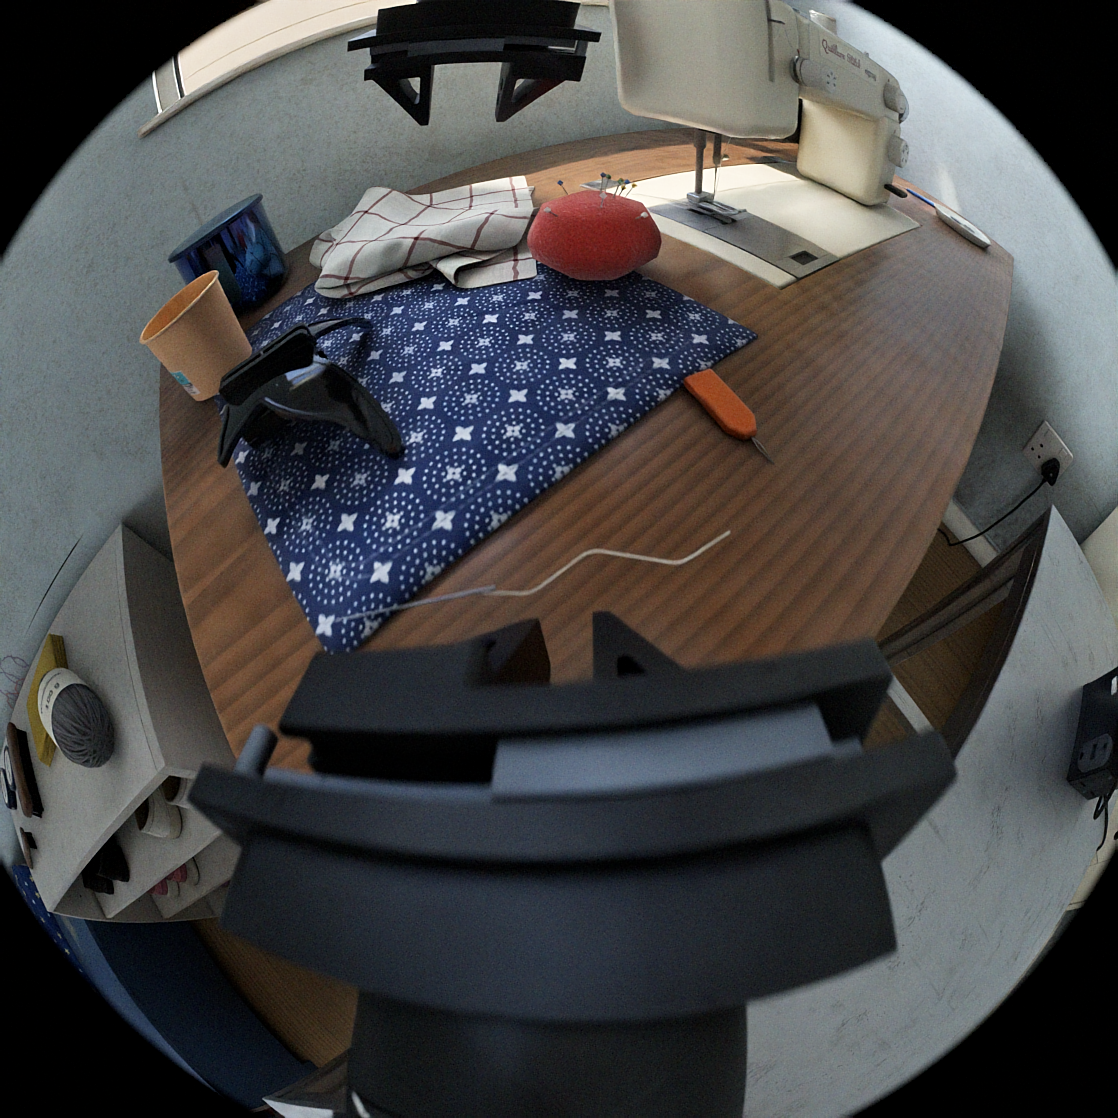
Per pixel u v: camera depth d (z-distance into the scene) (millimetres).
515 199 269
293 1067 360
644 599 138
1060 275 248
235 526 167
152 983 268
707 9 76
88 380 256
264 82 158
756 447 159
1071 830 118
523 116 371
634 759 50
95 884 273
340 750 66
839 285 210
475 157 394
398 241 214
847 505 145
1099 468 380
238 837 53
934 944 133
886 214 291
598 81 361
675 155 341
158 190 180
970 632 804
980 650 779
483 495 156
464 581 146
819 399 168
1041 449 541
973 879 149
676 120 173
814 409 165
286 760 123
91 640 311
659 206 263
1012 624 243
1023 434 581
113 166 102
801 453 156
